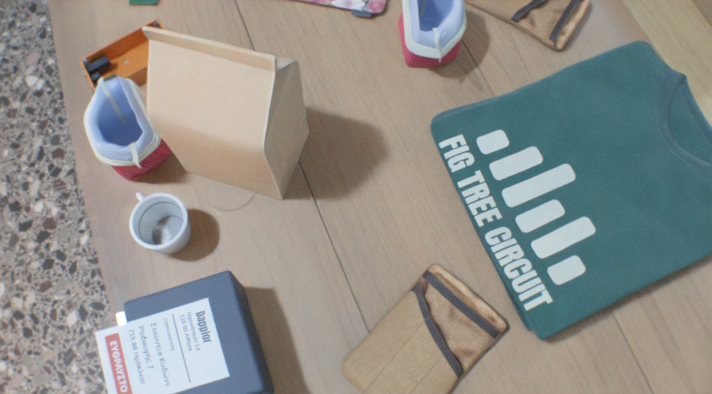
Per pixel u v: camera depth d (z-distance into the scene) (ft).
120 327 1.702
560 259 1.954
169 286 2.004
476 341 1.899
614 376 1.903
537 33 2.401
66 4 2.485
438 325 1.926
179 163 2.186
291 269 2.037
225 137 1.709
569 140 2.122
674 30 2.560
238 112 1.663
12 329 4.390
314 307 1.987
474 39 2.424
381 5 2.436
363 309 1.987
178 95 1.678
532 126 2.139
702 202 2.042
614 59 2.256
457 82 2.340
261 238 2.078
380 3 2.436
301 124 2.089
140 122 1.937
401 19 2.345
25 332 4.386
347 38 2.415
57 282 4.555
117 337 1.690
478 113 2.140
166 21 2.443
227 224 2.096
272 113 1.713
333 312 1.982
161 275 2.019
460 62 2.378
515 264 1.935
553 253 1.964
